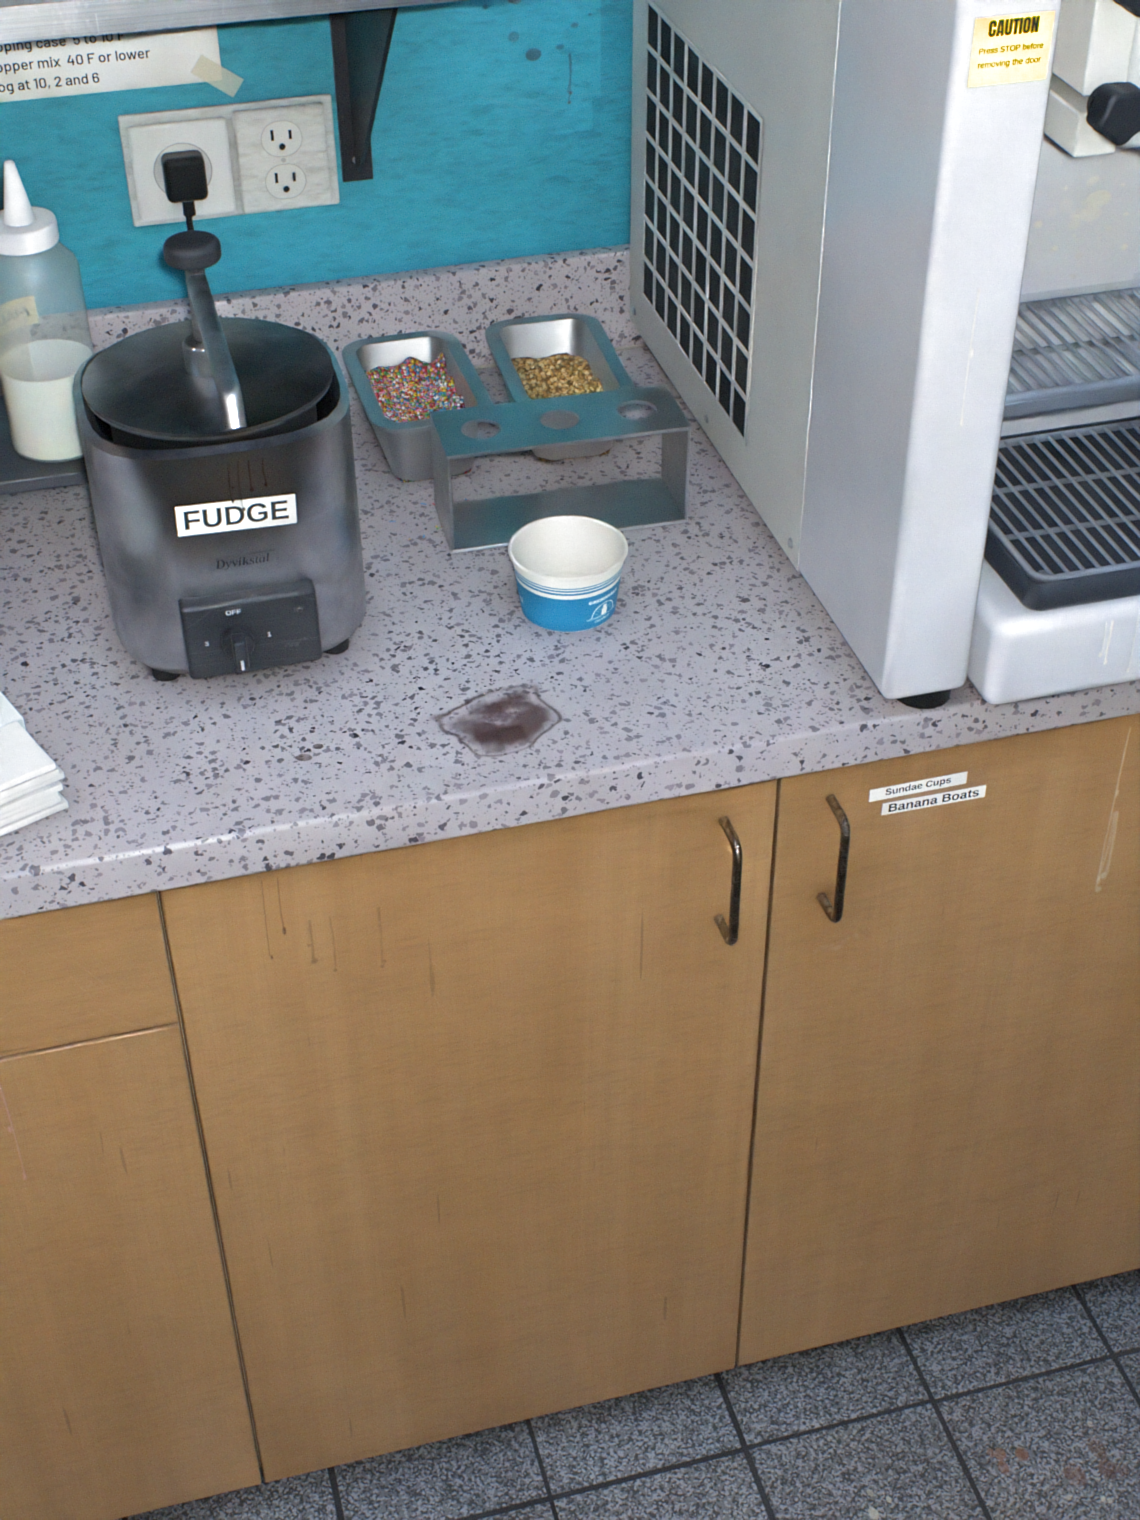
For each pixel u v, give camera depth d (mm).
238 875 1420
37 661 1560
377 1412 1884
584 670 1547
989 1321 2163
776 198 1494
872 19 1274
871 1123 1823
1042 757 1599
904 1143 1854
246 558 1466
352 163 1802
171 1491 1872
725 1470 2025
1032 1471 2023
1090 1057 1851
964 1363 2122
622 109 1845
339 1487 2013
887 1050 1766
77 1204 1609
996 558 1448
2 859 1378
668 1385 2103
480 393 1760
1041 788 1620
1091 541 1446
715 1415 2075
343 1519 1987
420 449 1743
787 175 1464
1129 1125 1932
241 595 1477
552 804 1458
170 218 1788
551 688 1529
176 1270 1689
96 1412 1773
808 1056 1742
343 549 1504
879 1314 2012
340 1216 1703
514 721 1496
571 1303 1864
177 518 1430
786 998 1689
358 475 1779
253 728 1492
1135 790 1651
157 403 1433
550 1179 1748
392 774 1448
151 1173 1611
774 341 1552
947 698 1512
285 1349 1791
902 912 1664
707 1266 1886
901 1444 2047
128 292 1823
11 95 1691
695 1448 2045
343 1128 1639
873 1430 2060
